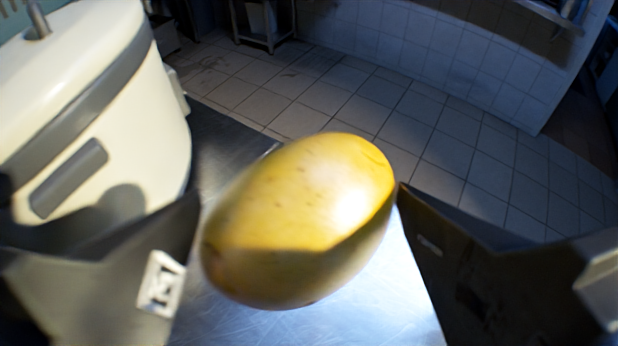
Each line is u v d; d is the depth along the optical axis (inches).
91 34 7.24
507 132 68.69
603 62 87.25
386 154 63.24
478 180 58.74
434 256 3.18
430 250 3.27
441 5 60.55
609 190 55.71
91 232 9.39
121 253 2.27
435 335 10.75
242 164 16.69
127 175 10.05
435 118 71.01
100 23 7.70
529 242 2.21
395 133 67.31
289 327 11.24
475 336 2.32
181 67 87.17
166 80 12.95
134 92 9.47
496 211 53.70
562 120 73.86
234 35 91.37
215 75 82.95
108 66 7.81
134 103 9.57
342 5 77.13
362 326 11.23
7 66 6.04
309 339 10.91
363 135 66.77
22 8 10.30
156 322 2.72
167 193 12.97
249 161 16.83
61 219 7.95
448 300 2.86
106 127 8.39
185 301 11.73
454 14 60.21
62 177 6.73
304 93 76.41
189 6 84.33
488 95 69.96
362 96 75.81
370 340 10.83
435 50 70.96
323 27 87.03
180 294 11.92
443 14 62.03
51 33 7.15
